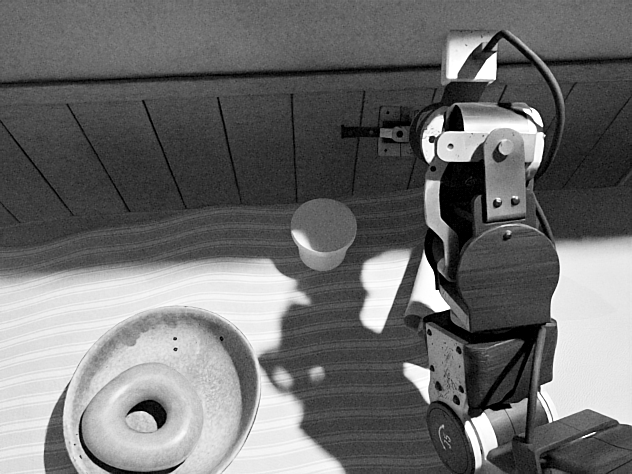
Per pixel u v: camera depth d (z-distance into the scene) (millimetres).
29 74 542
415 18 518
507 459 308
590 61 582
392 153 435
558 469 255
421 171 742
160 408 449
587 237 585
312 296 535
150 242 572
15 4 471
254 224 588
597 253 572
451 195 356
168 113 600
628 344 508
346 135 415
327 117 627
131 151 654
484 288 288
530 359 310
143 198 747
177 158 673
